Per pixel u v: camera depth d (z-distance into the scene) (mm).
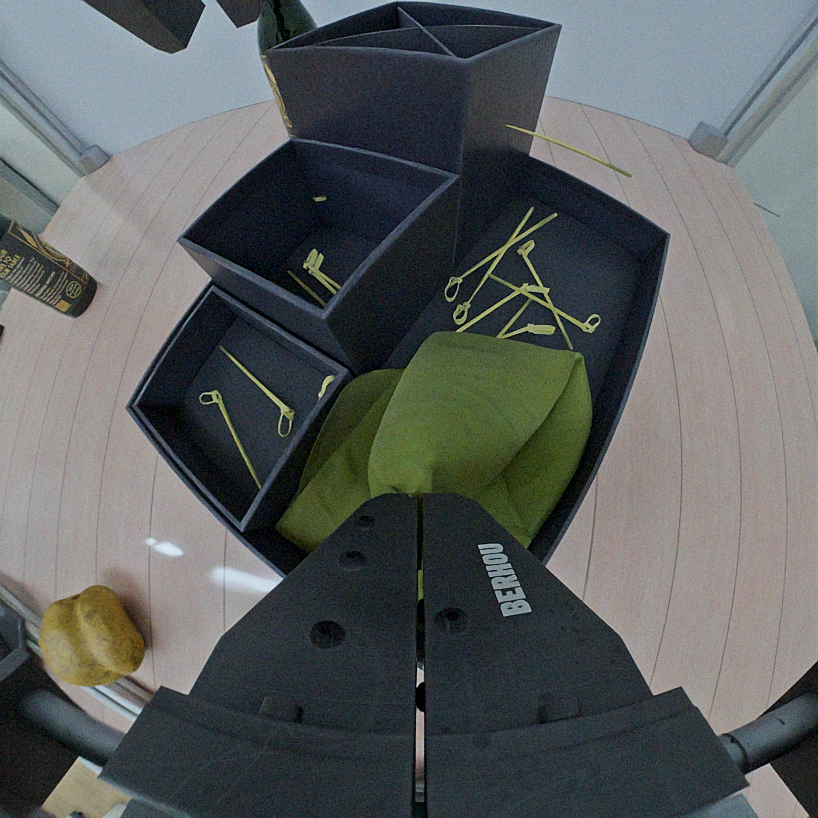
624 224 192
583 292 202
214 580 172
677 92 218
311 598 53
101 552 177
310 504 161
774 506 159
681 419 182
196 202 259
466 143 109
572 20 183
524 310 200
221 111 321
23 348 240
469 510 84
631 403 187
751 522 159
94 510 185
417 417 119
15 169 403
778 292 205
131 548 178
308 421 148
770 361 188
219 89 283
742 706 120
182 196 266
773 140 251
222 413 190
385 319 157
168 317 221
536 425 139
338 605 52
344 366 165
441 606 52
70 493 190
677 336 197
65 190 520
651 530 167
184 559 176
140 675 151
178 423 190
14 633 132
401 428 120
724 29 135
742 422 177
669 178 245
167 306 225
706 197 239
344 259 211
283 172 157
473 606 51
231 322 204
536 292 203
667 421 182
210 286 175
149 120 302
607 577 163
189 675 154
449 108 93
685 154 261
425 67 78
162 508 184
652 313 155
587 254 210
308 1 186
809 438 168
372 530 76
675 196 237
